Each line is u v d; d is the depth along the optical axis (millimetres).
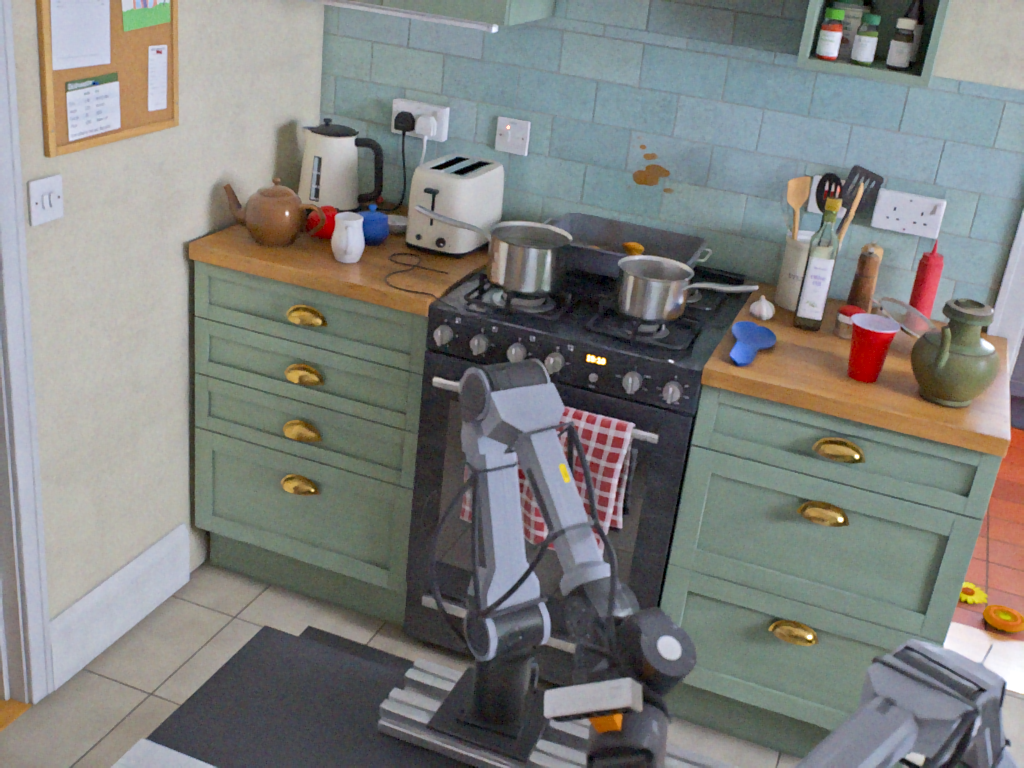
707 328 2568
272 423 2810
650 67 2784
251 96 2813
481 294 2609
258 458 2853
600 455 2405
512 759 1375
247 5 2708
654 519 2492
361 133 3115
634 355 2384
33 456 2359
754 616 2523
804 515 2371
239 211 2738
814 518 2358
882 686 968
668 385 2357
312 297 2636
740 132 2761
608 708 1065
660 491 2464
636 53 2784
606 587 1199
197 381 2837
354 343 2638
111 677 2675
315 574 3008
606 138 2881
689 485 2461
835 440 2308
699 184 2839
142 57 2389
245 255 2646
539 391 1286
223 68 2679
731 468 2414
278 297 2678
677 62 2757
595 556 1219
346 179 2915
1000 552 3647
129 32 2333
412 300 2523
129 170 2453
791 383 2305
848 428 2295
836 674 2501
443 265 2733
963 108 2572
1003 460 4268
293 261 2644
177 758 1360
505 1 2531
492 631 1334
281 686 1496
